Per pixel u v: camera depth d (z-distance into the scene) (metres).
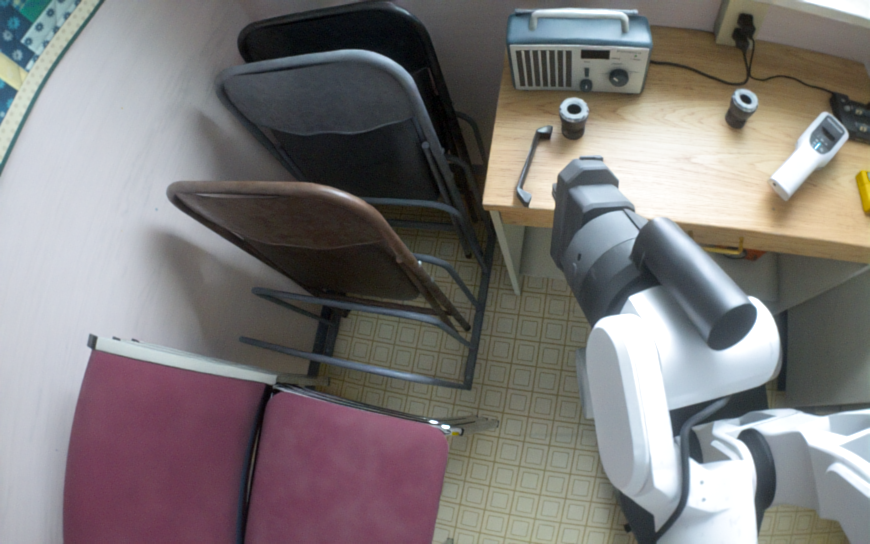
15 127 0.439
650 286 0.267
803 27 0.602
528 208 0.686
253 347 1.114
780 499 0.448
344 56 0.651
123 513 0.521
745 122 0.616
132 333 0.730
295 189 0.580
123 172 0.679
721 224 0.595
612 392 0.234
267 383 0.850
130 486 0.543
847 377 0.692
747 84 0.653
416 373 1.367
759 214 0.581
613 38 0.594
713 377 0.220
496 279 1.404
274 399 0.802
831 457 0.312
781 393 1.048
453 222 1.173
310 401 0.792
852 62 0.604
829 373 0.770
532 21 0.615
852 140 0.564
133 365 0.569
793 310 1.006
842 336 0.741
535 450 1.202
